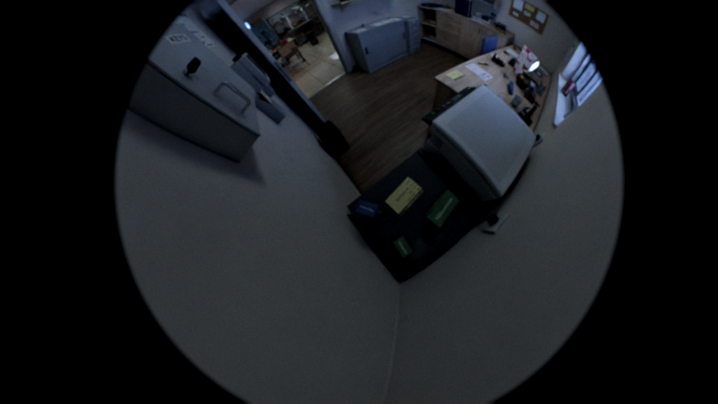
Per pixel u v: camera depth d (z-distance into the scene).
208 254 0.077
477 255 0.304
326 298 0.188
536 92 0.512
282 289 0.138
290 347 0.070
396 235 0.533
